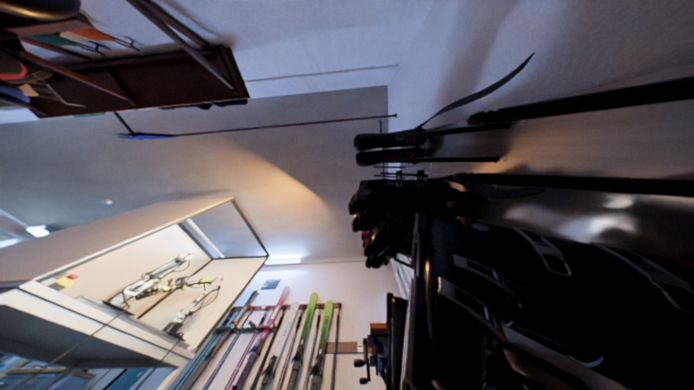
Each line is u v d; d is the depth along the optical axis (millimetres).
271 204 2157
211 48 777
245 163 1839
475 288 146
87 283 1111
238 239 2534
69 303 634
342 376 1361
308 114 1561
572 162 249
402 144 696
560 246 182
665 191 132
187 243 1769
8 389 1257
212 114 1563
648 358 147
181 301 1460
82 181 1974
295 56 897
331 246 2619
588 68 252
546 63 303
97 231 961
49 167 1873
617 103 127
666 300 123
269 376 1304
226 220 2316
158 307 1418
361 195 443
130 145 1730
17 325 730
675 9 182
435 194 464
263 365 1439
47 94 882
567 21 269
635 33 209
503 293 151
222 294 1500
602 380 247
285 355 1535
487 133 397
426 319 131
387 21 699
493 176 203
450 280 153
